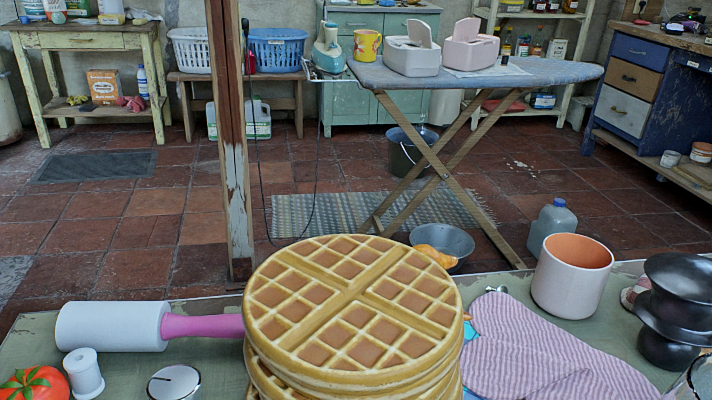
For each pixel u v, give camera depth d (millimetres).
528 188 2925
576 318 590
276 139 3429
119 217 2456
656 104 2752
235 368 513
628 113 2938
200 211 2535
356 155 3245
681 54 2583
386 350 342
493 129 3790
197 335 520
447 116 3696
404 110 3476
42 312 573
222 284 2030
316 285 403
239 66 1622
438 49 1622
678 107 2781
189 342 542
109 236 2303
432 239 2319
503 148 3460
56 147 3162
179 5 3282
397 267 428
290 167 3042
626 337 577
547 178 3058
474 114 3682
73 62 3328
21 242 2230
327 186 2838
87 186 2718
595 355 543
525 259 2281
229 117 1696
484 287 648
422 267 432
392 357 338
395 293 399
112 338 499
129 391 482
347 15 3087
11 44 3208
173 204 2585
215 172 2937
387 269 430
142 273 2072
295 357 332
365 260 437
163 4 3261
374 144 3430
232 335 518
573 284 568
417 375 333
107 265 2110
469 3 3633
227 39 1573
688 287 481
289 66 3247
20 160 2969
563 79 1740
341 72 1644
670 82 2692
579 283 565
